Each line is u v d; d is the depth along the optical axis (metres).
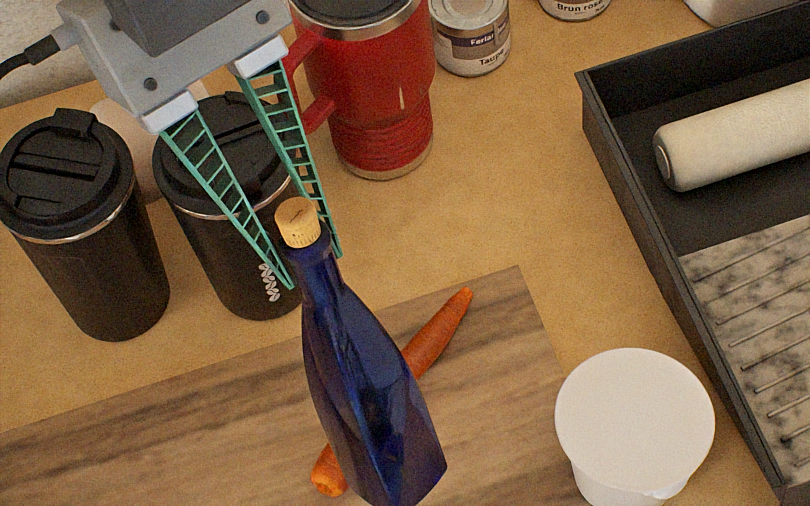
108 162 0.970
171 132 0.766
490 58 1.173
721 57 1.133
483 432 1.035
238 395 1.066
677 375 0.965
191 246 1.134
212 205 0.962
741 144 1.082
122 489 1.038
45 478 1.047
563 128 1.157
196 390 1.070
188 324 1.101
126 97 0.728
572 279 1.091
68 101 1.213
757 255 1.044
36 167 0.978
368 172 1.139
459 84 1.187
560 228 1.113
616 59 1.100
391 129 1.095
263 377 1.071
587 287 1.086
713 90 1.158
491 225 1.120
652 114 1.152
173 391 1.072
